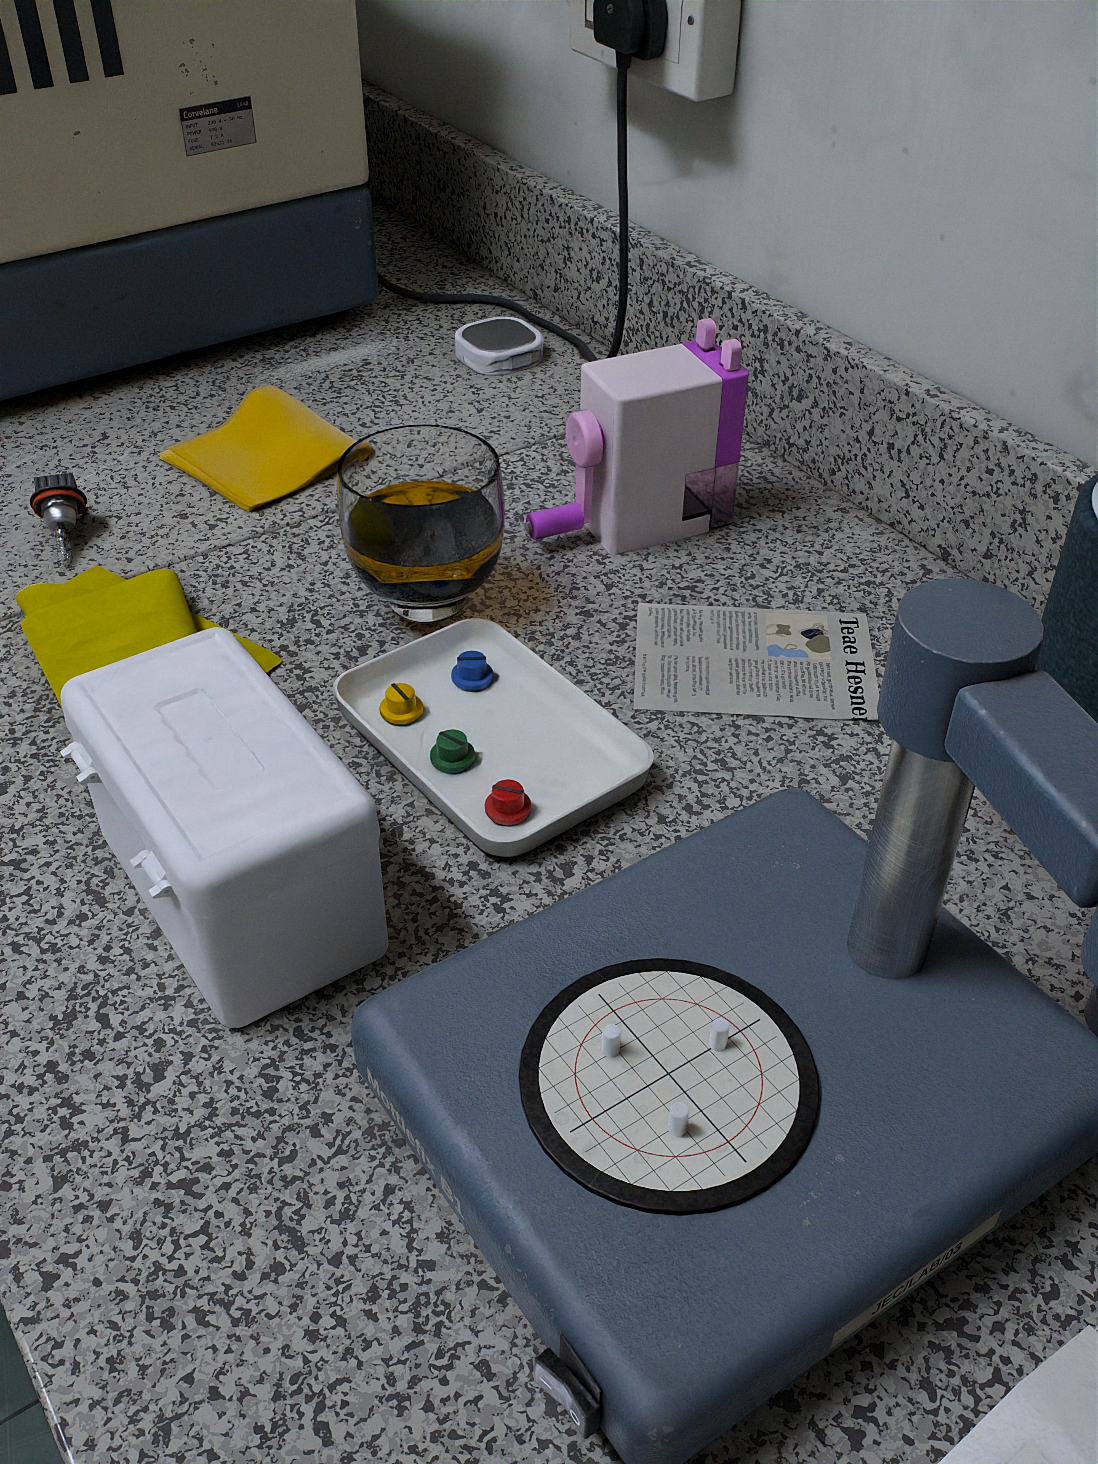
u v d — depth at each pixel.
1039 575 0.754
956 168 0.727
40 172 0.857
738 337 0.891
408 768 0.650
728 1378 0.406
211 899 0.502
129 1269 0.479
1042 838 0.384
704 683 0.724
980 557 0.785
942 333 0.777
